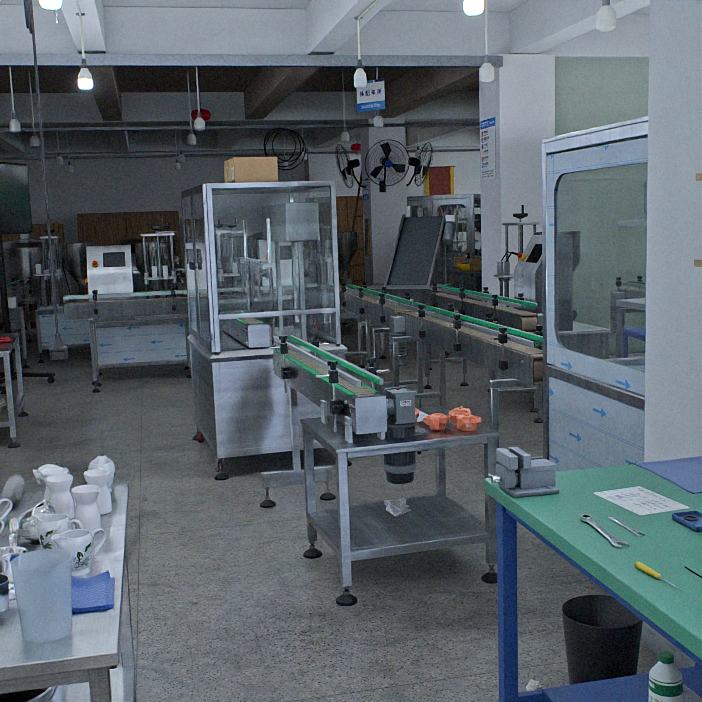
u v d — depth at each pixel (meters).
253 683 3.196
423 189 21.564
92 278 9.365
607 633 2.903
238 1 8.501
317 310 5.815
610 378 3.848
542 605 3.752
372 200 14.847
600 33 9.567
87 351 12.084
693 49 2.842
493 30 9.319
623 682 2.759
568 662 3.040
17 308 10.516
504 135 9.365
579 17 7.869
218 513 5.096
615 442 3.862
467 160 21.700
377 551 3.843
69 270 11.293
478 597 3.853
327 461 6.123
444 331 6.031
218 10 8.712
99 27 7.405
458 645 3.427
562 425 4.358
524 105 9.369
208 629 3.635
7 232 9.299
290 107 14.491
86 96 13.822
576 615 3.141
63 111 13.780
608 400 3.898
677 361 3.040
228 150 20.024
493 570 4.020
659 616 1.762
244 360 5.723
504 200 9.456
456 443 3.883
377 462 6.054
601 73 9.806
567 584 3.956
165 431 7.189
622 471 2.696
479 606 3.763
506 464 2.494
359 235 19.904
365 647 3.436
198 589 4.039
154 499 5.400
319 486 5.550
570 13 8.026
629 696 2.678
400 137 14.810
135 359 9.540
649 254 3.167
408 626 3.601
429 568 4.190
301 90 14.359
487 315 5.681
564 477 2.655
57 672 1.726
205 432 6.280
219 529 4.827
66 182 19.844
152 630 3.644
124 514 2.582
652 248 3.146
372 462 6.058
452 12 9.205
